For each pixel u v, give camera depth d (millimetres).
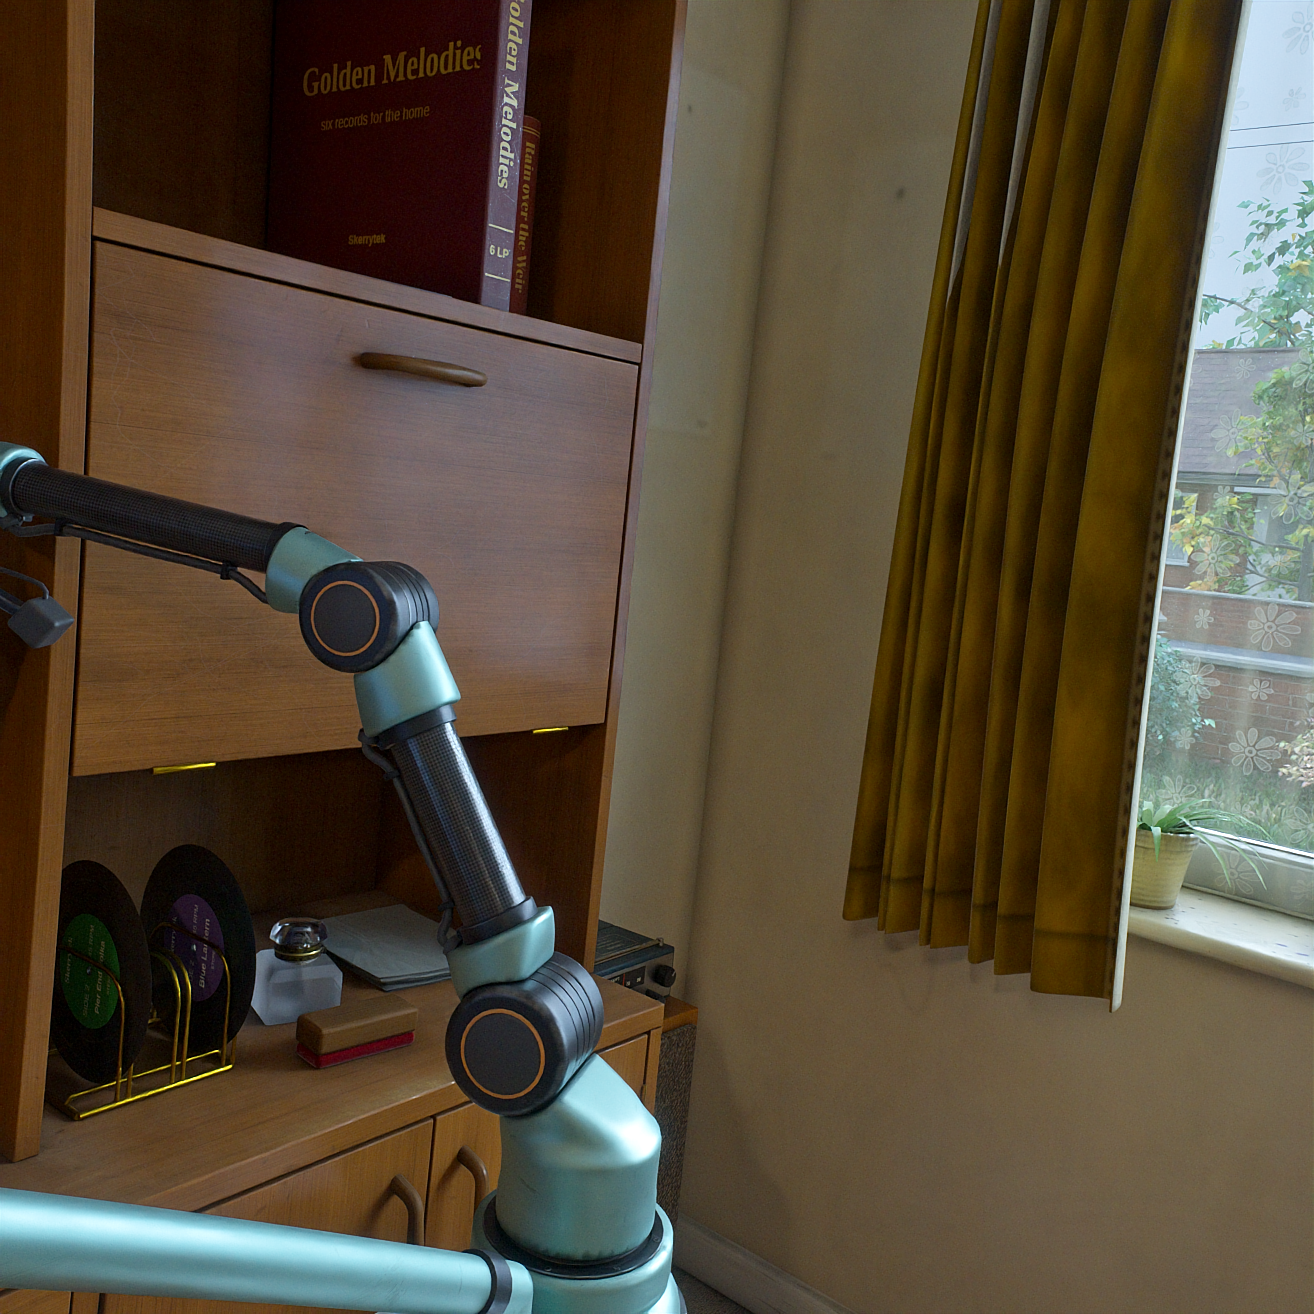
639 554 1942
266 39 1357
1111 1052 1735
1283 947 1570
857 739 1966
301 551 766
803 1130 2047
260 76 1357
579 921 1398
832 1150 2014
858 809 1749
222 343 977
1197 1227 1676
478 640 1212
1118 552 1539
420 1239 1081
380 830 1611
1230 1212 1651
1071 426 1554
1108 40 1547
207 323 966
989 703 1620
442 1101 1123
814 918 2023
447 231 1199
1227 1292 1658
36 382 914
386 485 1107
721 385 2030
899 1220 1943
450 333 1135
